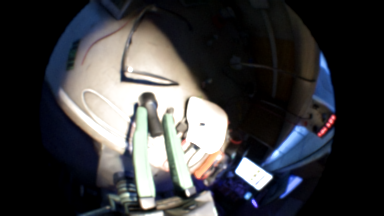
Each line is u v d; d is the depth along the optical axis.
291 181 0.258
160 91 0.206
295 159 0.317
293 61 0.176
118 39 0.107
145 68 0.168
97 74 0.111
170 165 0.094
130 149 0.199
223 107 0.311
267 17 0.119
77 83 0.084
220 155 0.443
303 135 0.303
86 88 0.104
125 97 0.166
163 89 0.209
